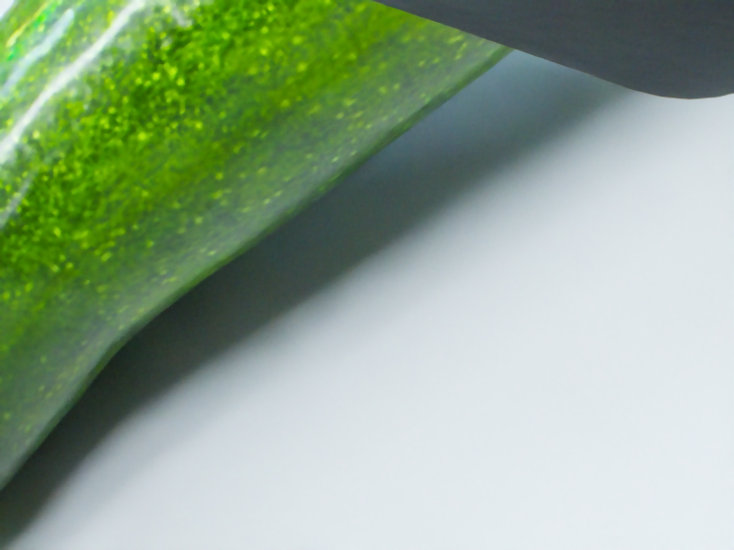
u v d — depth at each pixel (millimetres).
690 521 236
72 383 256
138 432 271
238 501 260
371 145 250
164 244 243
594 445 246
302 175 246
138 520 263
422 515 249
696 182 261
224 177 240
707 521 236
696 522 236
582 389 251
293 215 256
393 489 253
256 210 246
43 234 239
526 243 265
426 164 277
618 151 267
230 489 261
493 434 252
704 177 261
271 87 235
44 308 244
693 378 246
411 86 243
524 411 252
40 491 271
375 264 271
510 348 257
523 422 251
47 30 239
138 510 264
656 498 239
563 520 242
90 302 246
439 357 260
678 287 254
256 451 263
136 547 261
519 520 244
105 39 235
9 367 247
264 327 272
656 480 241
